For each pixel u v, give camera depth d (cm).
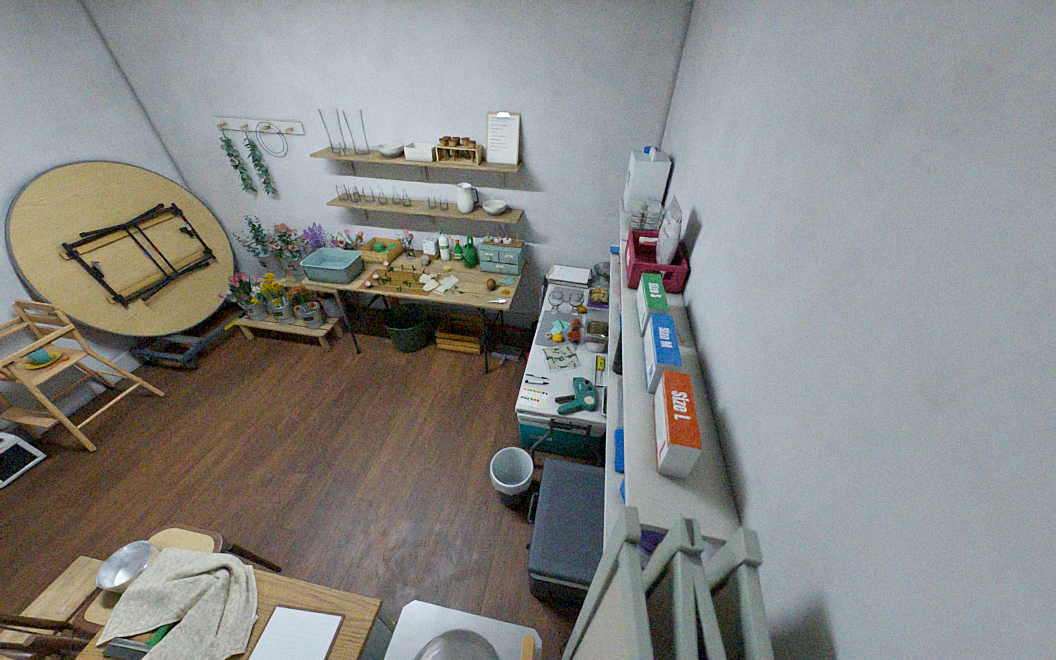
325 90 256.3
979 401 34.7
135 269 285.4
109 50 266.3
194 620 107.2
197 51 255.7
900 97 48.8
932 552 37.1
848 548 47.5
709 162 129.5
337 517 216.8
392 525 213.9
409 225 311.8
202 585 112.6
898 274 45.4
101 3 247.7
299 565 197.1
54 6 237.6
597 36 210.8
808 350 61.0
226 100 273.5
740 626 48.4
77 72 251.8
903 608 39.3
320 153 266.2
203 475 235.3
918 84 46.2
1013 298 33.0
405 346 321.7
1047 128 32.2
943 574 35.8
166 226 305.5
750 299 84.3
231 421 267.8
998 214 35.1
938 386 38.7
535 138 250.8
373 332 349.5
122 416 269.3
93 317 262.2
